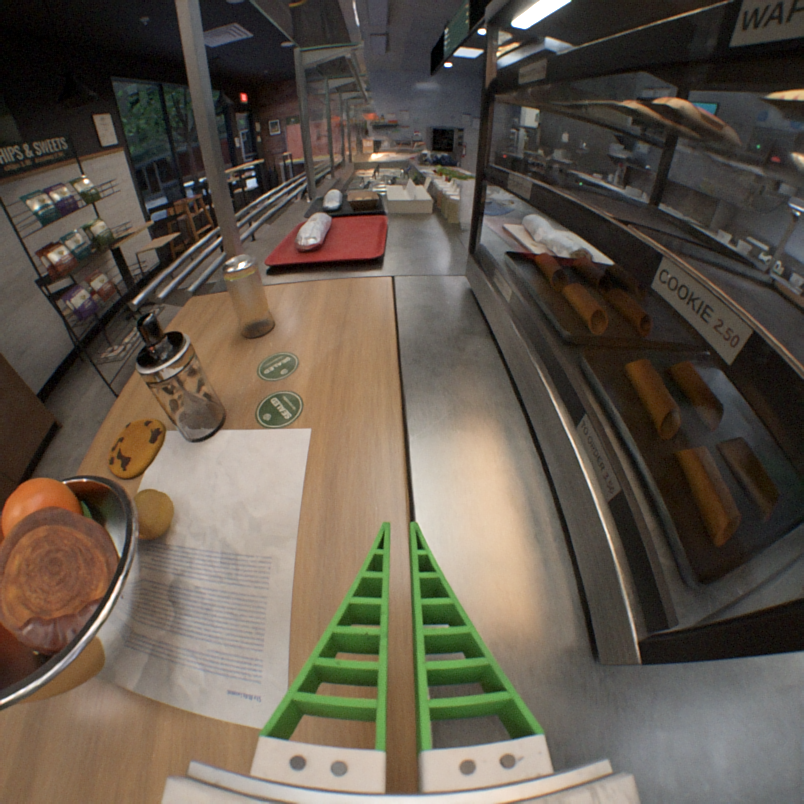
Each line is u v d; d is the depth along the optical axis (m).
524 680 0.170
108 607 0.115
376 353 0.432
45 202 0.709
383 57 3.553
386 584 0.114
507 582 0.229
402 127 5.589
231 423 0.348
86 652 0.096
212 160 0.400
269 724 0.055
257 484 0.294
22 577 0.099
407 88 4.868
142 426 0.326
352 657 0.190
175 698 0.144
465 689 0.170
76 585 0.121
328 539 0.259
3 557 0.096
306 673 0.074
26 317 1.314
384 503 0.283
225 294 0.584
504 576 0.232
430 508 0.279
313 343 0.451
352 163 2.532
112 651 0.119
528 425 0.344
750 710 0.097
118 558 0.153
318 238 0.692
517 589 0.224
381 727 0.058
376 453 0.322
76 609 0.113
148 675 0.152
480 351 0.435
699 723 0.107
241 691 0.160
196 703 0.146
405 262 0.652
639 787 0.088
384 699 0.067
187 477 0.295
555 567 0.233
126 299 2.506
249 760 0.122
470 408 0.362
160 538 0.244
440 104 5.161
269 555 0.245
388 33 2.450
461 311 0.509
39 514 0.128
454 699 0.067
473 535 0.260
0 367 0.884
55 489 0.166
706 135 0.172
